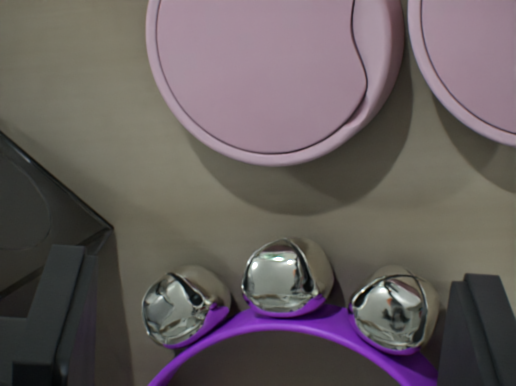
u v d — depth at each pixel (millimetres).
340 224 428
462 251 417
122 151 446
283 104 402
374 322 403
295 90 400
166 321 425
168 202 445
